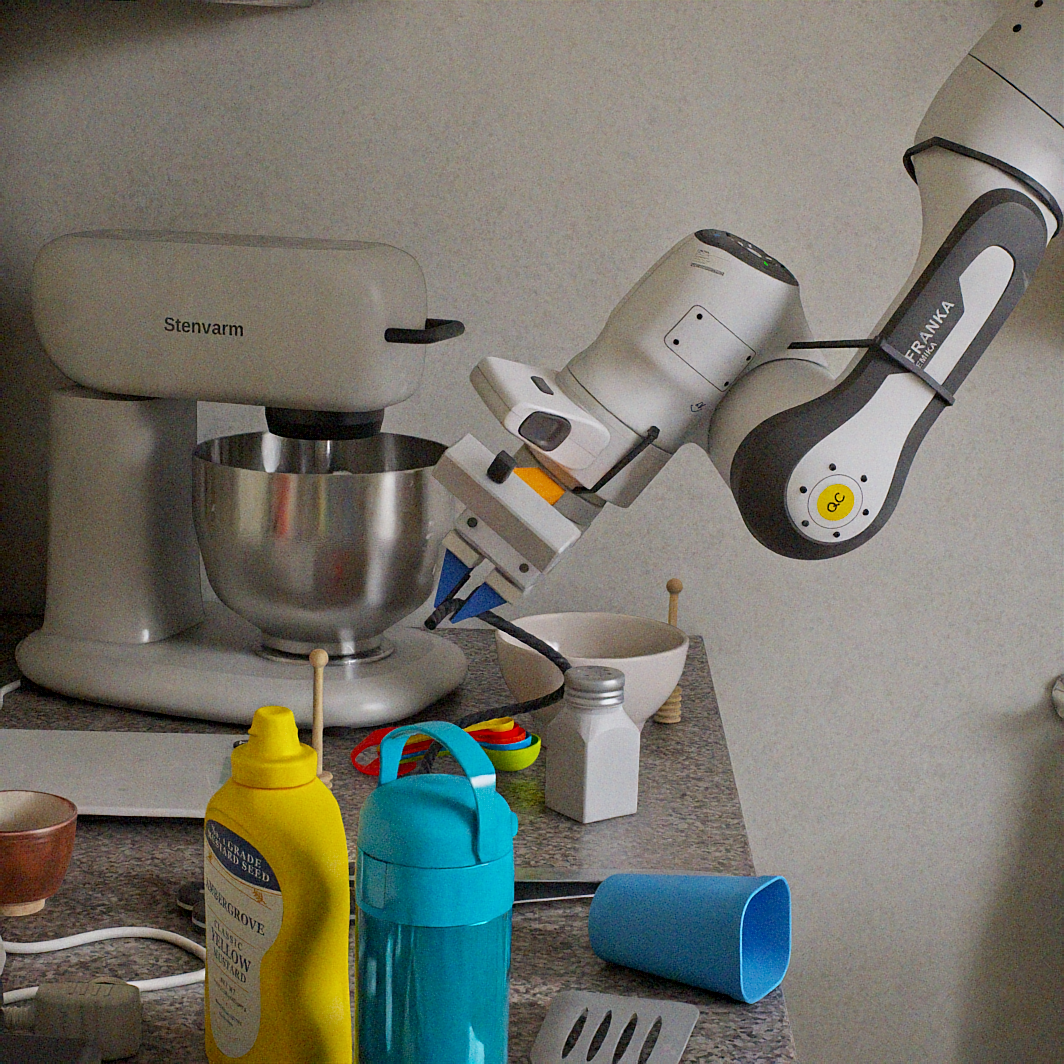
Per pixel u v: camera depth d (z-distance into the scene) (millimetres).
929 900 2137
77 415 1844
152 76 1995
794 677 2095
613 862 1510
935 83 1984
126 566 1854
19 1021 1192
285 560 1755
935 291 1416
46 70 1995
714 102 1991
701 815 1605
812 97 1989
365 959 1061
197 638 1884
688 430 1509
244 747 1150
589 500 1509
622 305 1491
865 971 2152
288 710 1142
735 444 1468
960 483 2056
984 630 2083
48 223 2023
